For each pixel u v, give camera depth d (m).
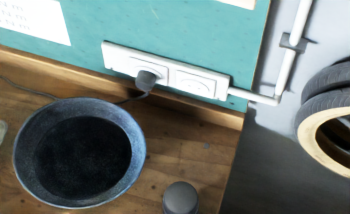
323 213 2.157
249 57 1.394
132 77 1.631
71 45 1.576
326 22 1.262
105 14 1.409
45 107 1.584
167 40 1.429
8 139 1.703
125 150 1.658
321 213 2.162
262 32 1.300
